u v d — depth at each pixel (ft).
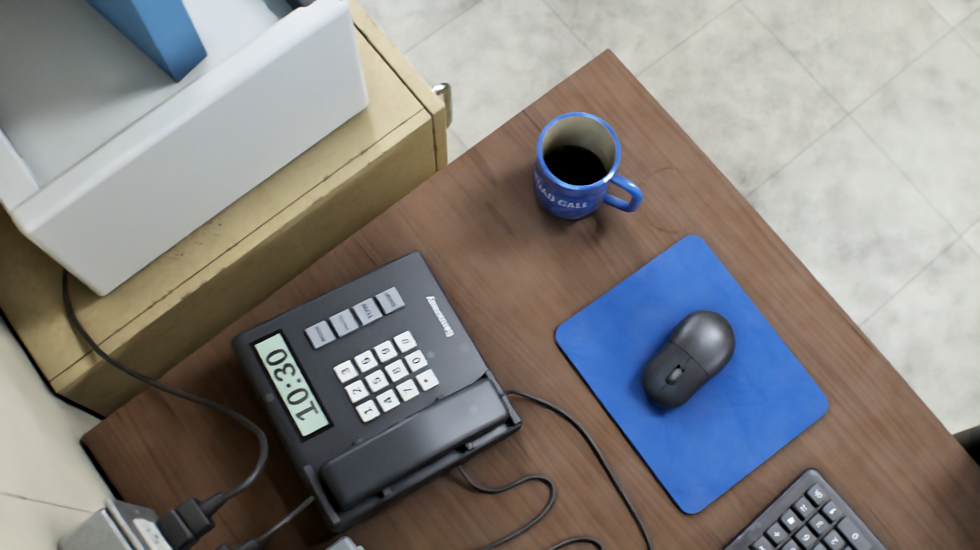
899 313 6.114
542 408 3.508
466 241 3.669
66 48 3.235
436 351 3.451
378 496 3.237
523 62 6.547
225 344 3.561
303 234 3.947
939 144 6.420
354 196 3.984
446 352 3.456
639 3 6.672
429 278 3.543
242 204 3.771
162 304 3.666
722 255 3.661
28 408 3.185
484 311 3.600
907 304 6.129
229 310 4.063
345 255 3.652
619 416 3.489
